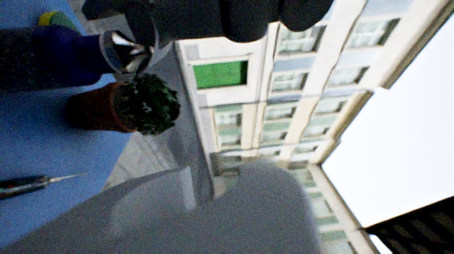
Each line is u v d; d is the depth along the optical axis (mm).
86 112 290
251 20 186
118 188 61
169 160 2843
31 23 255
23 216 217
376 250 8449
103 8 199
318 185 11594
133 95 274
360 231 9326
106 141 391
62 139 283
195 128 6398
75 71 178
